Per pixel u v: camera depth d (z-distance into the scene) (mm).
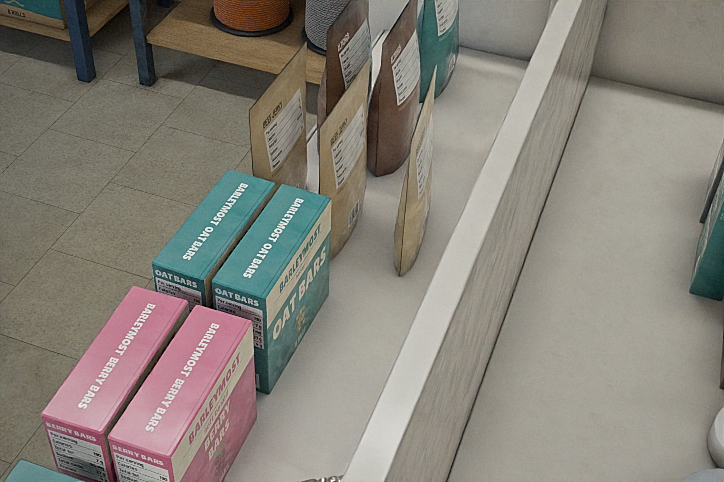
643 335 994
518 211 833
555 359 965
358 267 1050
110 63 3278
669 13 1261
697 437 903
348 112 989
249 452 870
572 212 1133
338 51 1091
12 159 2879
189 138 2990
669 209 1144
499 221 703
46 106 3082
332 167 975
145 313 809
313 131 1227
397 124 1124
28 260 2571
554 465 873
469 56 1374
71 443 743
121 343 784
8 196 2756
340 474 857
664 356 974
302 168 1093
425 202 1035
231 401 810
